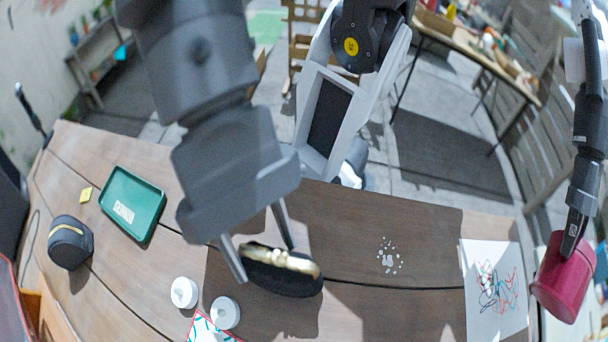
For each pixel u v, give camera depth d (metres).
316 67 0.344
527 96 0.830
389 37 0.282
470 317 0.217
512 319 0.195
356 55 0.322
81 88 1.266
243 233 0.283
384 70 0.289
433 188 1.233
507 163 1.445
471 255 0.272
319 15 1.263
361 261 0.272
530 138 1.127
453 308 0.229
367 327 0.225
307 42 1.549
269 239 0.282
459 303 0.232
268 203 0.150
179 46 0.087
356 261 0.272
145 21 0.079
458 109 1.781
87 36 1.029
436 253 0.278
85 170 0.304
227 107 0.124
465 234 0.294
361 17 0.268
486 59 0.876
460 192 1.226
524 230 1.045
